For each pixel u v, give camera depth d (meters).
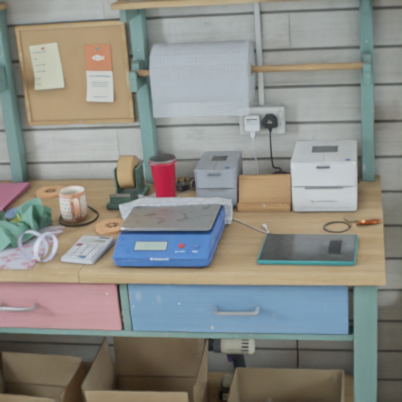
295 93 2.757
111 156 2.947
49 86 2.866
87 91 2.856
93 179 2.978
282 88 2.760
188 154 2.896
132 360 2.893
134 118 2.869
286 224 2.468
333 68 2.564
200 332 2.301
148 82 2.775
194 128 2.859
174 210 2.402
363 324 2.197
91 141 2.940
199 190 2.612
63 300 2.335
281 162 2.848
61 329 2.375
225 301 2.249
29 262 2.346
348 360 3.071
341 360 3.076
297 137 2.808
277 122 2.756
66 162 2.989
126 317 2.324
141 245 2.272
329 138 2.790
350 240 2.296
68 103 2.892
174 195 2.597
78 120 2.903
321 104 2.755
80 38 2.803
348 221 2.446
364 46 2.603
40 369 2.843
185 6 2.718
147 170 2.874
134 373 2.903
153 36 2.771
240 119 2.783
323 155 2.536
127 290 2.294
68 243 2.458
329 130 2.781
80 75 2.849
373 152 2.717
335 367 3.090
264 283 2.182
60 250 2.414
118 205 2.672
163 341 2.861
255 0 2.453
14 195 2.840
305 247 2.277
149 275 2.231
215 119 2.835
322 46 2.688
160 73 2.652
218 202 2.423
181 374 2.878
